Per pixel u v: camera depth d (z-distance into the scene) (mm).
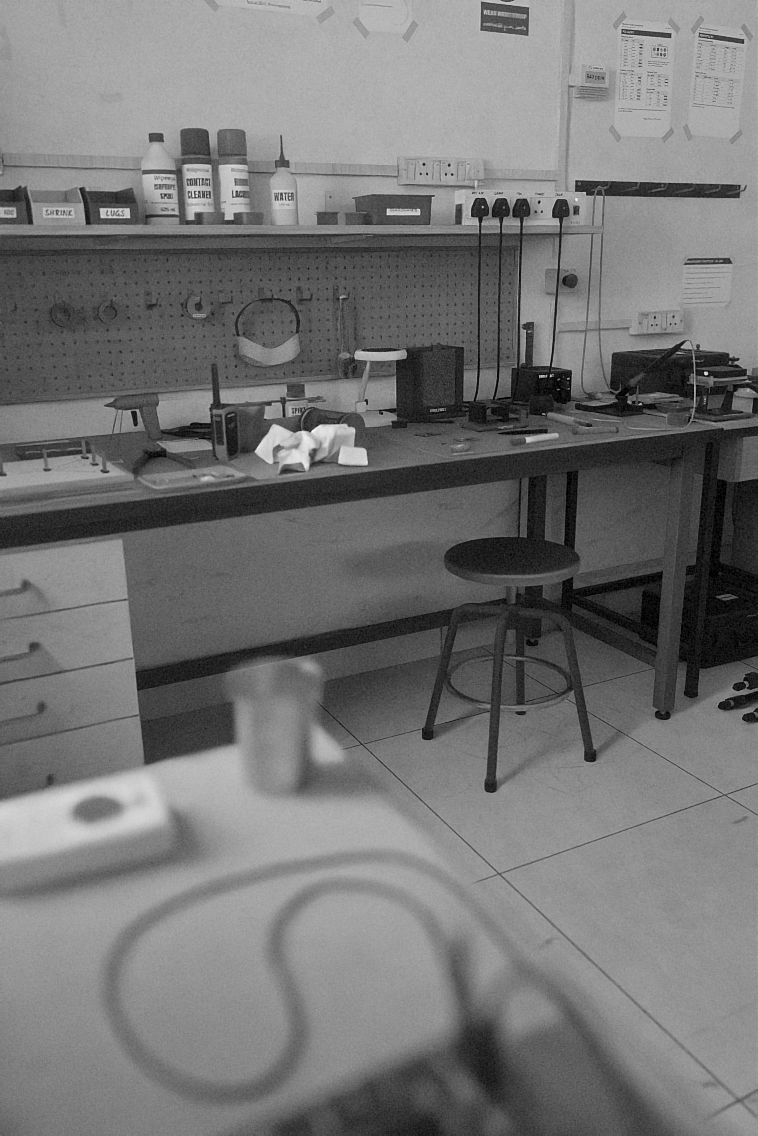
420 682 2724
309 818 693
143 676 2400
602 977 1598
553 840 1976
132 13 2085
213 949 562
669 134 2814
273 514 2547
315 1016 511
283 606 2633
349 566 2696
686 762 2271
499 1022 402
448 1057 425
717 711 2522
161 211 2076
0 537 1606
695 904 1774
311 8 2254
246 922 585
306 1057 485
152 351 2277
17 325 2127
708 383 2365
